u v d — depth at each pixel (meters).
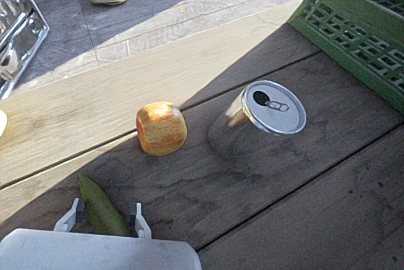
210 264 0.220
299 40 0.437
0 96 1.142
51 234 0.190
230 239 0.233
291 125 0.178
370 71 0.346
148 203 0.259
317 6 0.403
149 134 0.254
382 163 0.276
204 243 0.233
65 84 0.388
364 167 0.274
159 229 0.241
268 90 0.202
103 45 1.469
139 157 0.295
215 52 0.425
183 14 1.668
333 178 0.268
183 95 0.360
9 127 0.335
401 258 0.217
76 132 0.325
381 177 0.266
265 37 0.448
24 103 0.364
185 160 0.290
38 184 0.278
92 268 0.167
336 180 0.266
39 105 0.360
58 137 0.321
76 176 0.283
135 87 0.376
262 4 1.709
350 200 0.252
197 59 0.414
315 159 0.283
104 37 1.525
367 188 0.259
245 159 0.287
